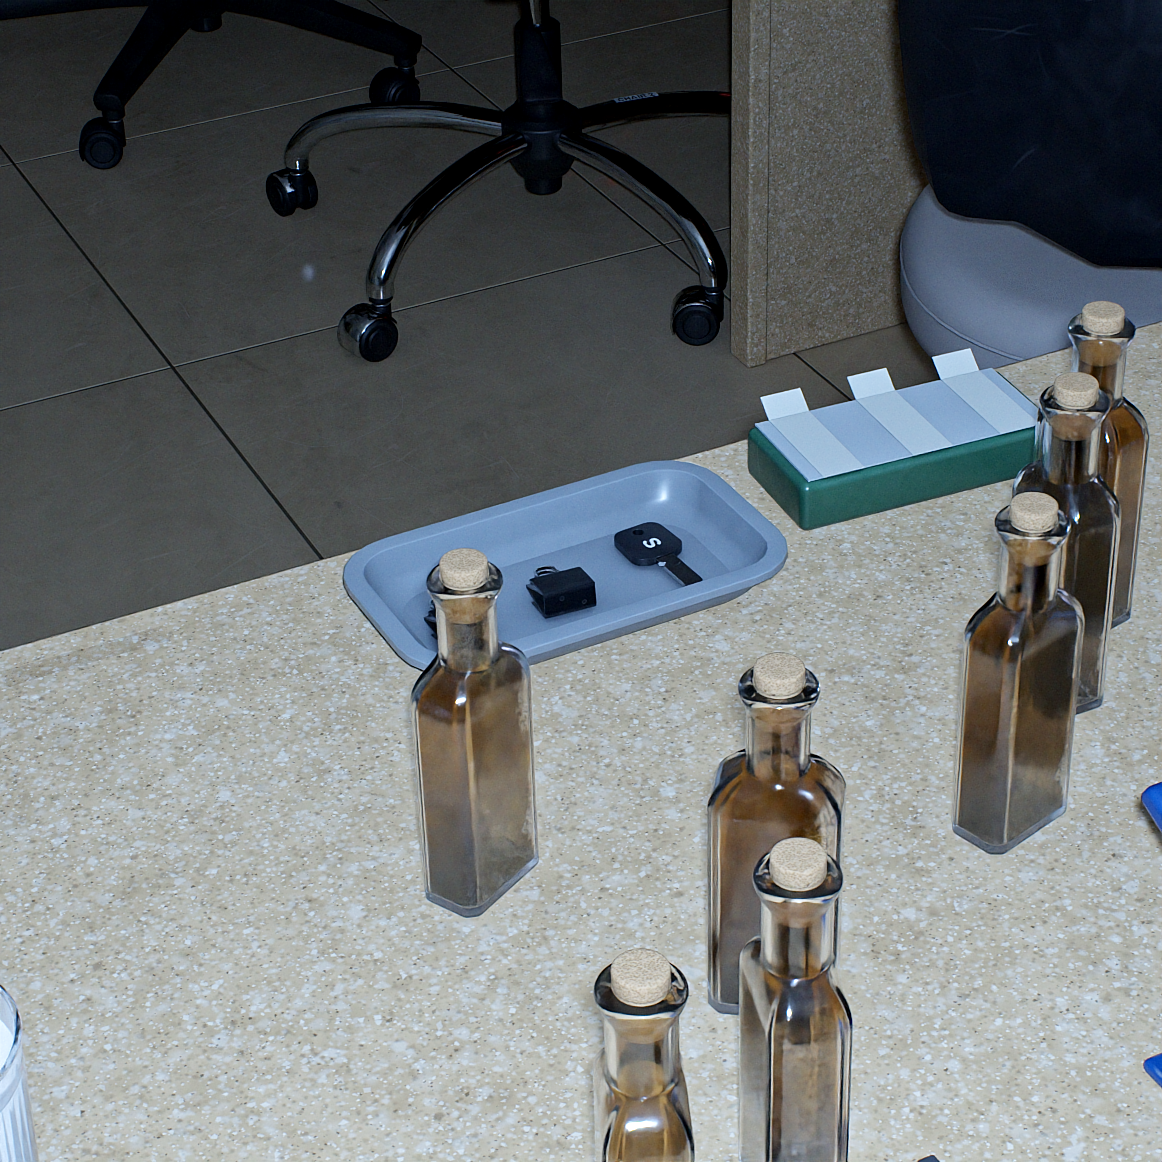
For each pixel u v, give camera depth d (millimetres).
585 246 3089
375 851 948
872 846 943
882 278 2863
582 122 3017
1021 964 889
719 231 3112
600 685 1029
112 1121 839
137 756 998
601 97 3448
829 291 2839
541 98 2706
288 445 2726
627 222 3139
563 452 2700
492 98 3455
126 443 2738
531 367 2850
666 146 3316
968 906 915
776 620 1062
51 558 2559
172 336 2930
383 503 2627
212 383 2839
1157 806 825
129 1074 857
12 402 2816
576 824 958
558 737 1001
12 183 3275
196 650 1056
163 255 3098
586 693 1024
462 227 3139
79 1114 842
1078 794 964
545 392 2804
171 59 3593
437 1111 839
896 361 2840
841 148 2752
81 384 2845
